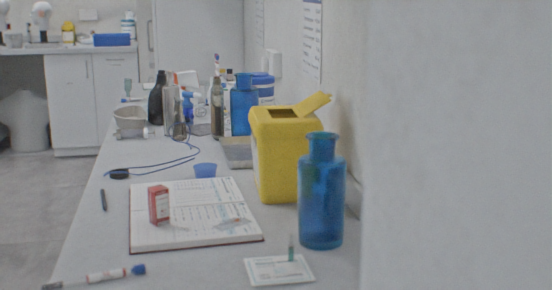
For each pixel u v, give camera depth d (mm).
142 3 4582
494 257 411
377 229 625
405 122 541
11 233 3369
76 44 4866
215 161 1627
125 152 1718
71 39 5007
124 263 1031
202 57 3000
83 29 5129
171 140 1849
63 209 3729
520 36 369
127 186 1427
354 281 966
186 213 1214
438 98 478
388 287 604
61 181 4263
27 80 5148
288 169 1284
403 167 551
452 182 463
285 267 993
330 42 1443
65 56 4608
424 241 517
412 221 539
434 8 476
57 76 4634
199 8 2939
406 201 549
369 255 652
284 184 1294
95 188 1413
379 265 625
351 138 1312
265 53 2396
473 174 432
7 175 4402
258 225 1192
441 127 475
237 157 1662
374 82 610
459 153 450
